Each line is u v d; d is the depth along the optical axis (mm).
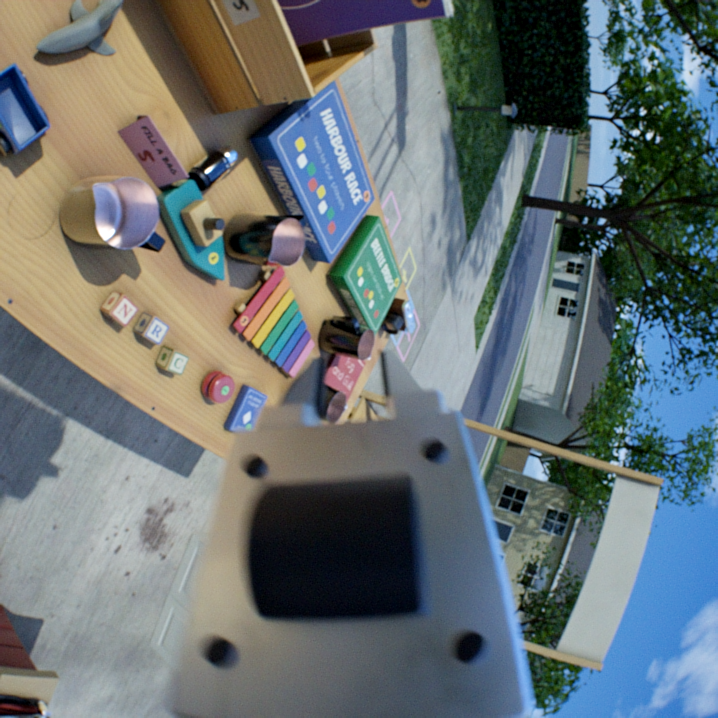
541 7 3344
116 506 1288
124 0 317
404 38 2172
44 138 318
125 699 1356
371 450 96
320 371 154
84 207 328
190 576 1596
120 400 1241
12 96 253
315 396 142
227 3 331
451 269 4122
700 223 4707
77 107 338
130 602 1390
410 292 3269
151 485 1430
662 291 5859
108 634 1277
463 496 80
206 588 68
